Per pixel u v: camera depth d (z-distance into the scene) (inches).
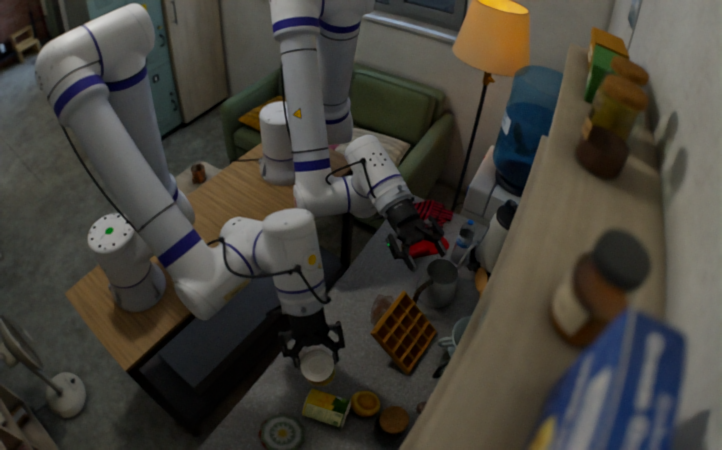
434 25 93.86
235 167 68.35
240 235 33.27
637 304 13.58
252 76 133.34
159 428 64.35
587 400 7.64
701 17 15.67
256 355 71.84
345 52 48.22
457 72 93.75
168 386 65.67
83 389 66.63
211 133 131.76
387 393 38.92
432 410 21.99
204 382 64.51
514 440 10.27
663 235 16.37
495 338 13.07
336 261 88.33
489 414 11.04
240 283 31.87
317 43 48.52
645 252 10.68
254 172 67.49
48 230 98.80
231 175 66.88
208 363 65.99
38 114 145.54
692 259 12.28
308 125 42.52
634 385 6.65
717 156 12.15
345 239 82.19
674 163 17.83
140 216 28.88
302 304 31.04
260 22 117.51
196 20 115.87
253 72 131.97
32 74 178.08
